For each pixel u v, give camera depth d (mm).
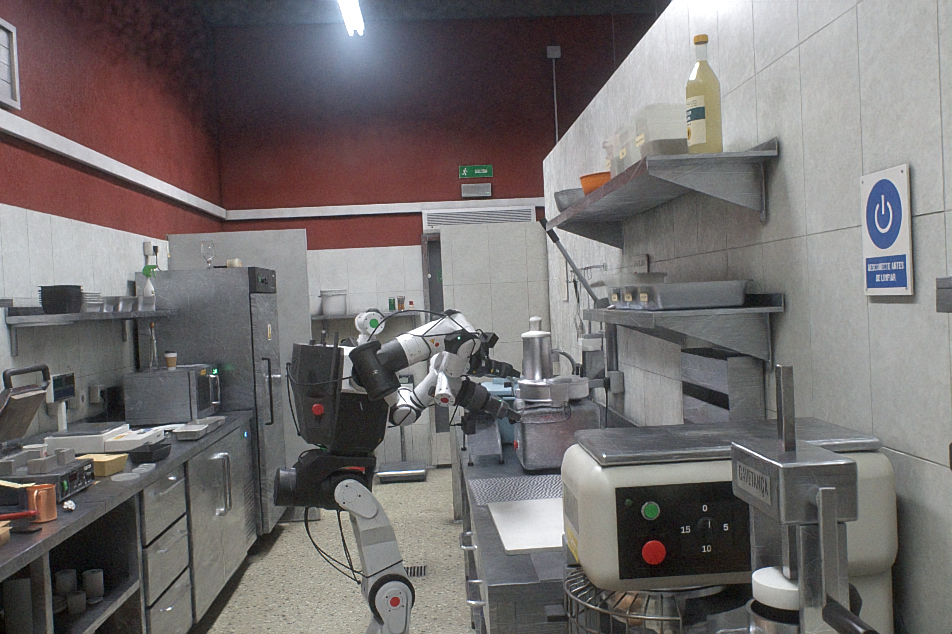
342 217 7829
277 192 7794
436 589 4581
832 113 1713
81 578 3279
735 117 2243
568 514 1607
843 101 1666
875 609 1480
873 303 1590
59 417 3864
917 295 1446
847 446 1461
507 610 1916
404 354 2454
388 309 7861
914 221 1444
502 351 5915
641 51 3154
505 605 1916
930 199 1394
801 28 1832
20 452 3035
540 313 5924
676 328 2063
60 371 4239
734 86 2240
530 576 1950
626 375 3661
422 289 7873
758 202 2067
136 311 4461
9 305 3116
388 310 7861
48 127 4255
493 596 1904
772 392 2086
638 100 3232
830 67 1712
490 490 2836
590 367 3830
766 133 2046
